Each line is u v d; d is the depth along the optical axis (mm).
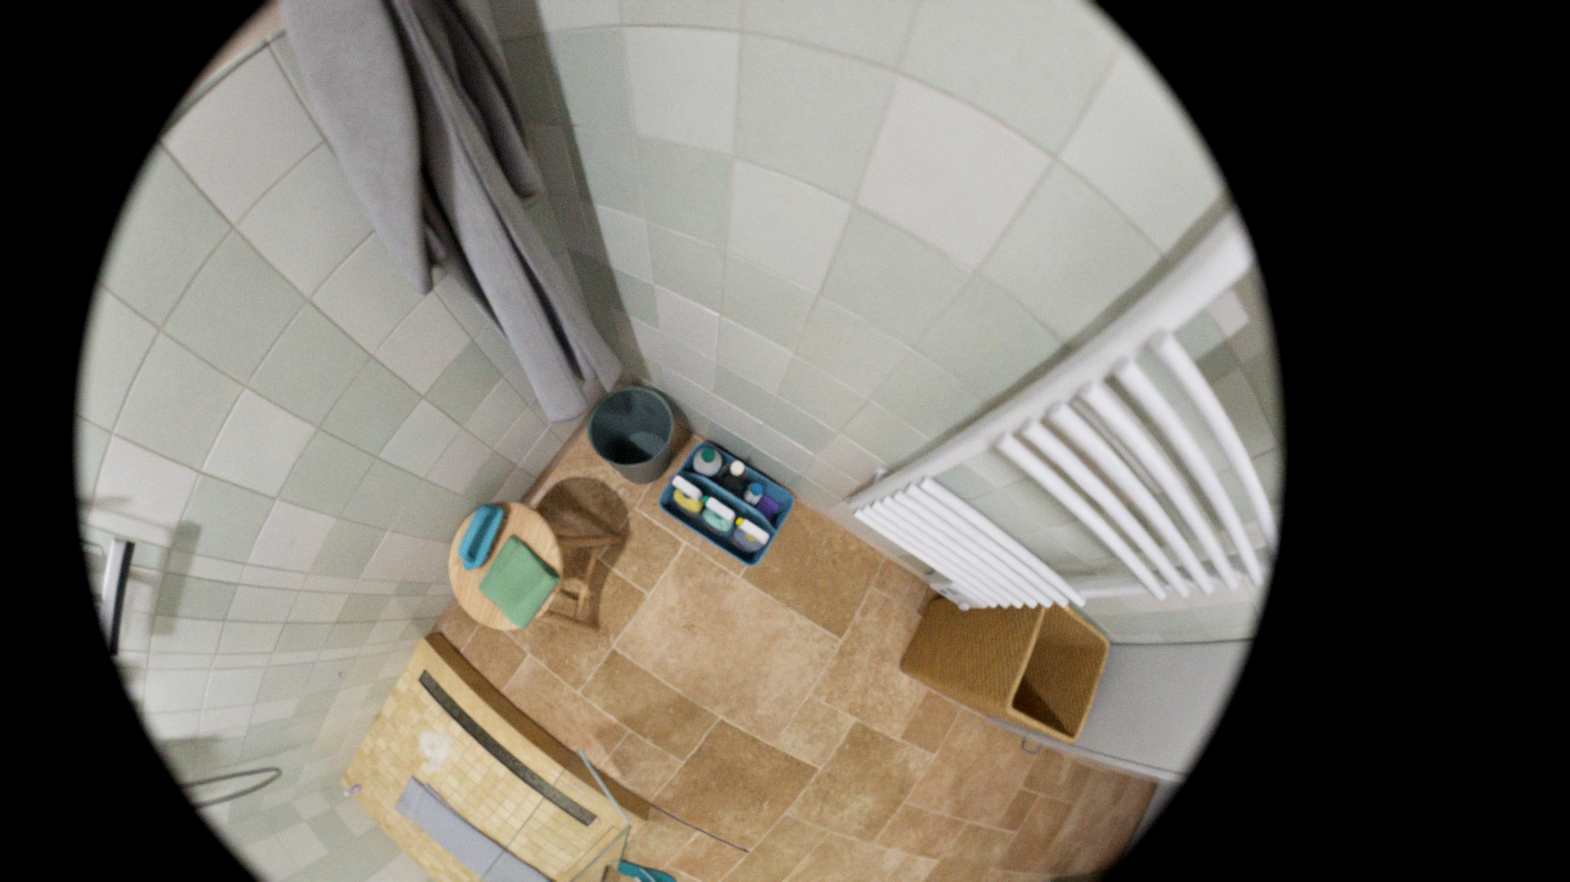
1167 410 137
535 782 793
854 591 1076
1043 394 256
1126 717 316
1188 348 128
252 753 321
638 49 261
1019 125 142
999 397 372
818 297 460
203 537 247
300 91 144
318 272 306
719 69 252
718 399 914
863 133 241
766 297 522
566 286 547
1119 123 76
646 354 944
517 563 710
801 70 216
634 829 729
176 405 178
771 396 751
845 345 501
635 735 937
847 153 268
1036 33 73
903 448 601
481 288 524
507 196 366
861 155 261
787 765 879
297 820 390
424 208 329
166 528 182
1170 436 141
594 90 335
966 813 702
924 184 246
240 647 323
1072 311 223
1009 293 267
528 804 759
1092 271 180
